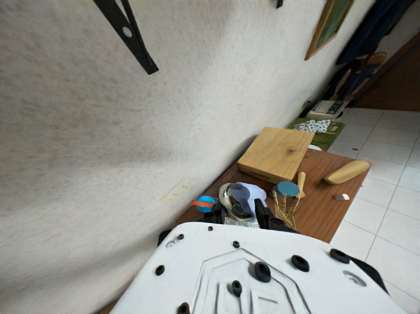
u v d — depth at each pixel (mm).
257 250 54
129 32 108
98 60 108
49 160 125
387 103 1303
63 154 130
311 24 328
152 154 215
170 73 156
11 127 98
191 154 300
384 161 1040
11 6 73
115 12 97
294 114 997
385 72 1127
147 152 205
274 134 470
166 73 153
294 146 382
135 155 192
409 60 1005
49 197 145
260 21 205
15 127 99
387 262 708
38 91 97
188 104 204
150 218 350
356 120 1381
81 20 91
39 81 94
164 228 478
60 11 84
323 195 394
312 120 971
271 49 272
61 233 184
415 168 948
